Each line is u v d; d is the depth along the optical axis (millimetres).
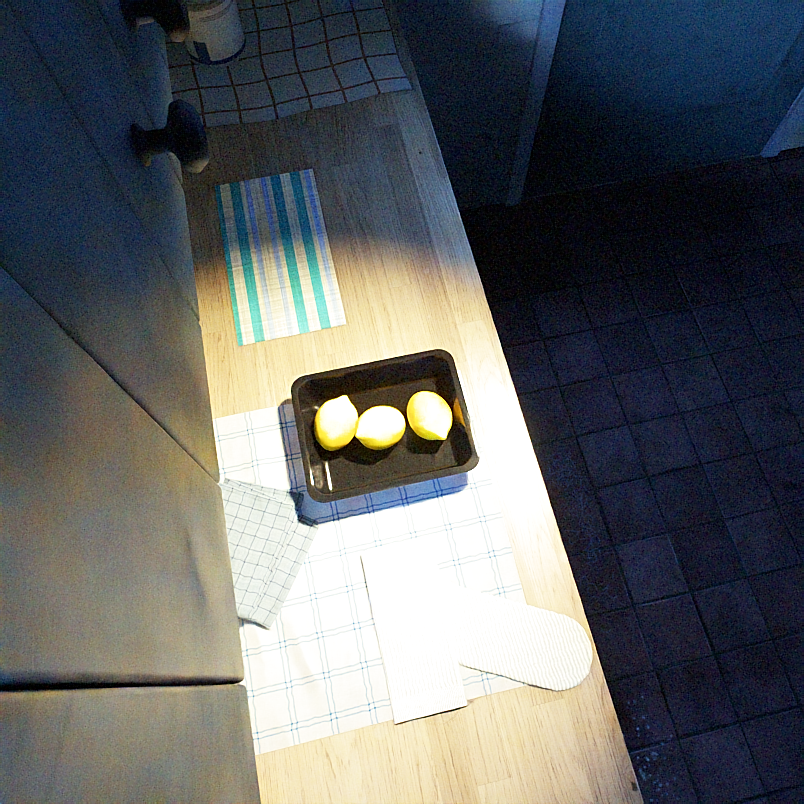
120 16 357
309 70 1206
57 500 170
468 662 829
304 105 1174
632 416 1933
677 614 1728
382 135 1151
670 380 1977
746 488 1854
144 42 407
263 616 846
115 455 216
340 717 809
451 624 846
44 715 144
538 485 919
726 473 1870
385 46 1228
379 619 845
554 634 842
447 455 933
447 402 948
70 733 153
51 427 176
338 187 1109
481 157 1989
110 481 208
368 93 1184
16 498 151
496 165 2036
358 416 954
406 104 1178
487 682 825
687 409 1943
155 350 288
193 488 302
